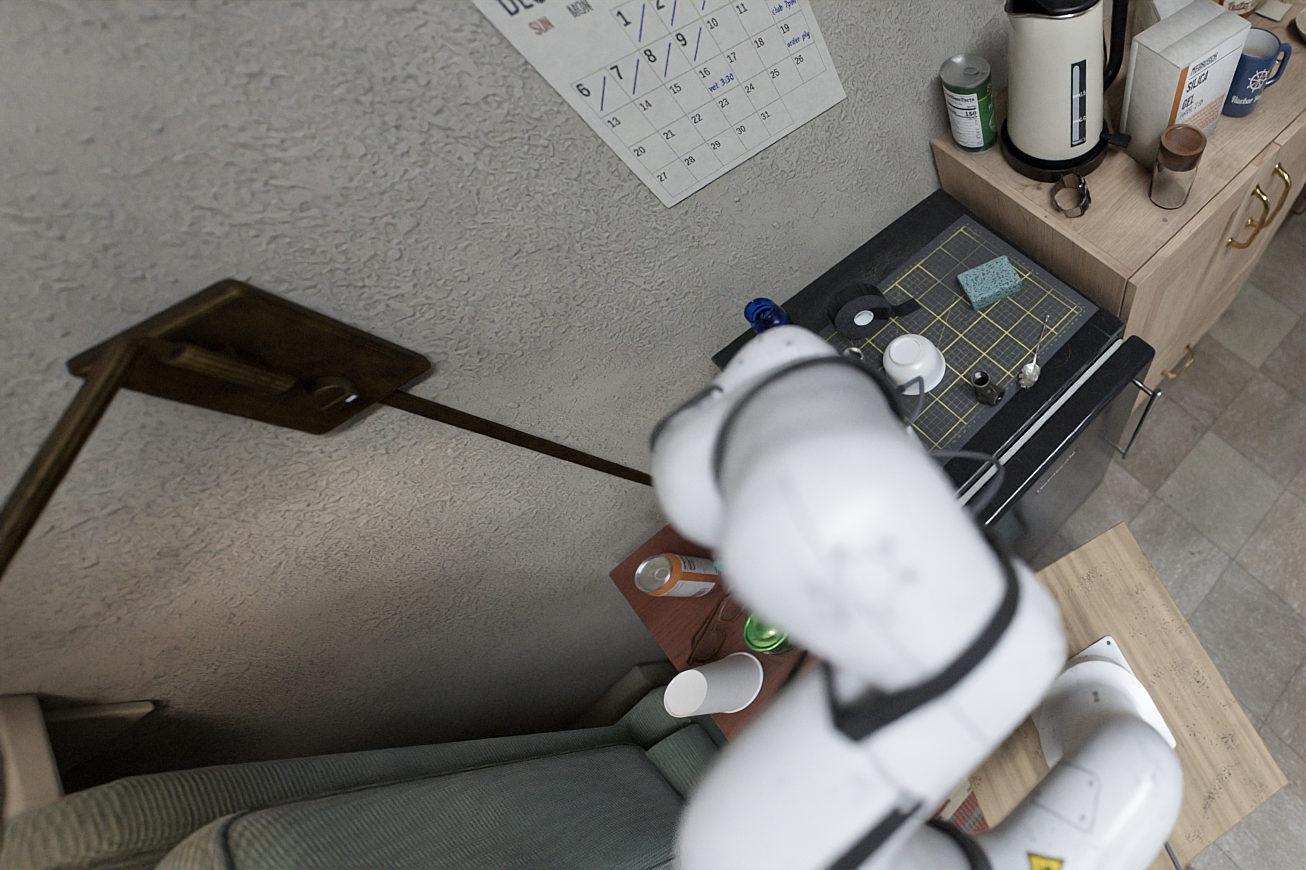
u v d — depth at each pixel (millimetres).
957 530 164
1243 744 537
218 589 487
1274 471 1511
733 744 184
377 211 410
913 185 836
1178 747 535
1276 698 1274
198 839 369
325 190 383
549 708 992
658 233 583
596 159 496
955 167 789
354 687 656
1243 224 955
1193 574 1393
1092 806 287
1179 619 585
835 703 168
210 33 312
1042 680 195
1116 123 803
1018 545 920
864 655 151
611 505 785
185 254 355
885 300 671
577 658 959
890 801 170
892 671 157
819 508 137
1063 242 727
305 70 344
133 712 487
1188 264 833
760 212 661
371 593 597
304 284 405
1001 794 518
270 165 358
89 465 382
